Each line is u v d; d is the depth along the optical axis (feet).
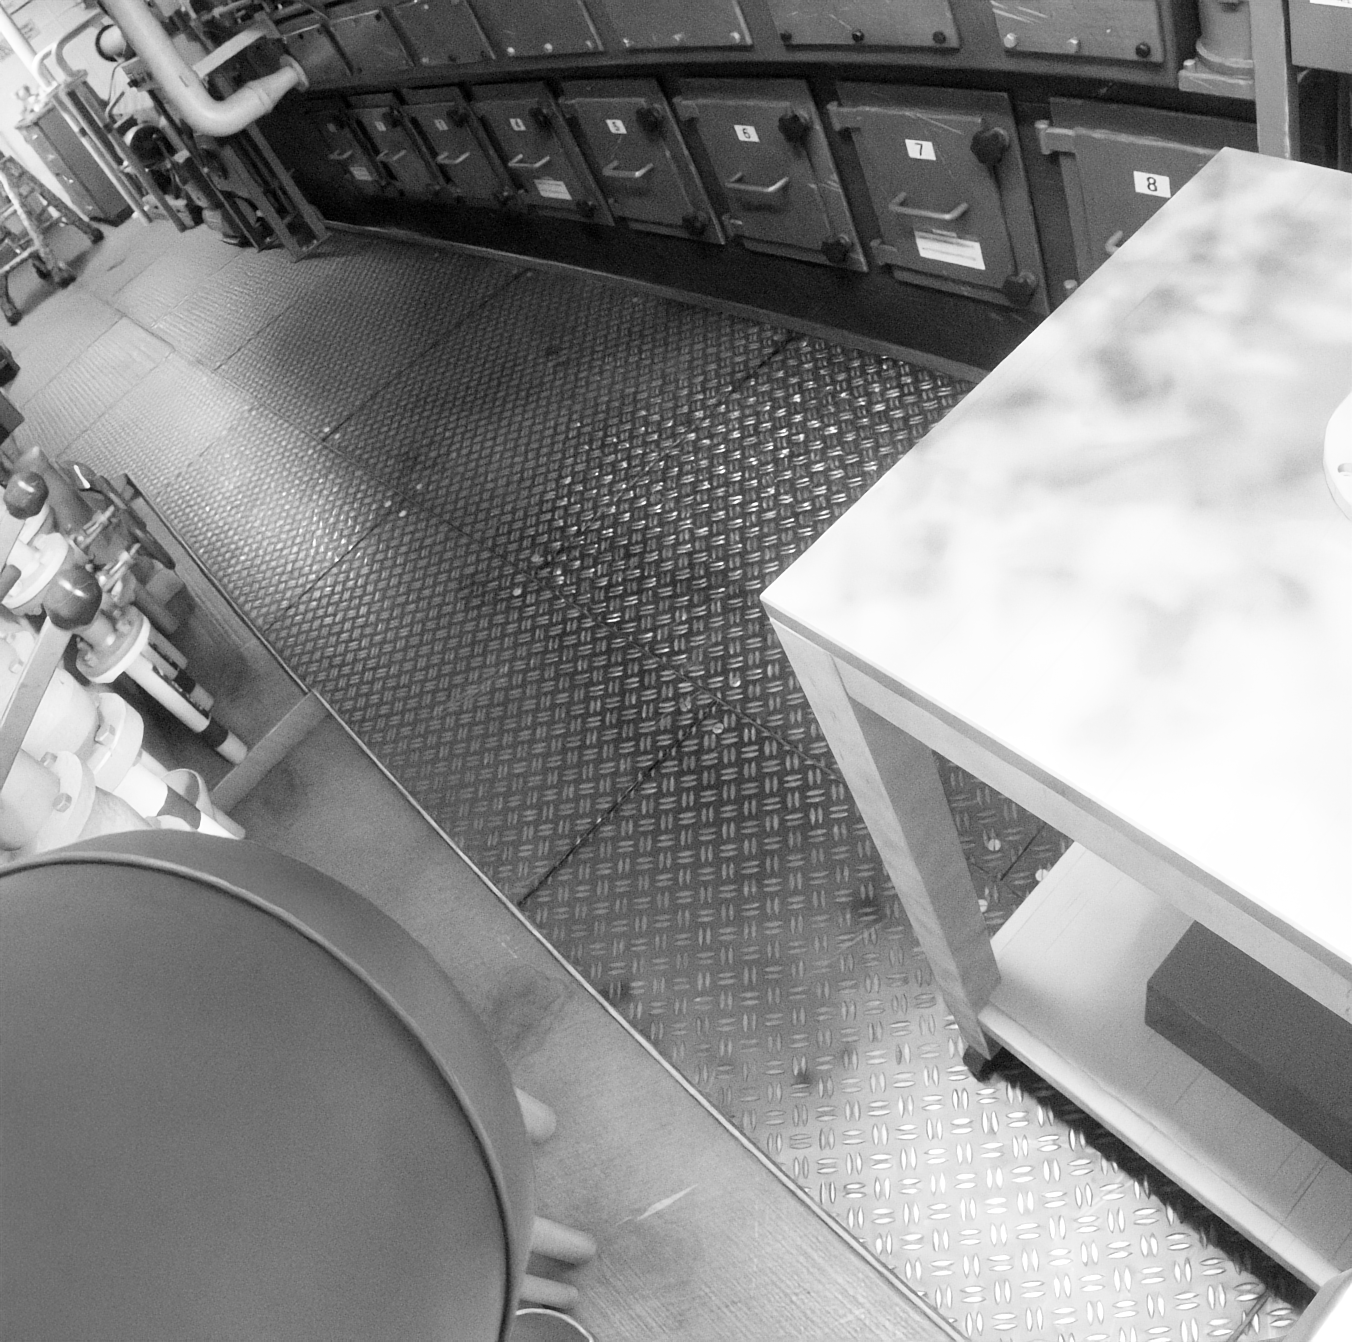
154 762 4.932
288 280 10.876
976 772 1.450
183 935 0.260
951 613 1.438
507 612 5.739
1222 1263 2.656
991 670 1.356
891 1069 3.468
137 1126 0.177
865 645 1.463
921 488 1.607
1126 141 3.736
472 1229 0.271
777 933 3.964
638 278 7.885
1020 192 4.438
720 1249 3.278
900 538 1.560
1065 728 1.260
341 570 6.674
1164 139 3.627
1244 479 1.374
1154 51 3.110
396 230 10.834
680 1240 3.346
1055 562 1.420
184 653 6.850
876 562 1.550
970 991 2.671
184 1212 0.167
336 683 5.964
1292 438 1.381
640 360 6.818
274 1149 0.205
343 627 6.274
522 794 4.891
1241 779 1.124
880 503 1.622
